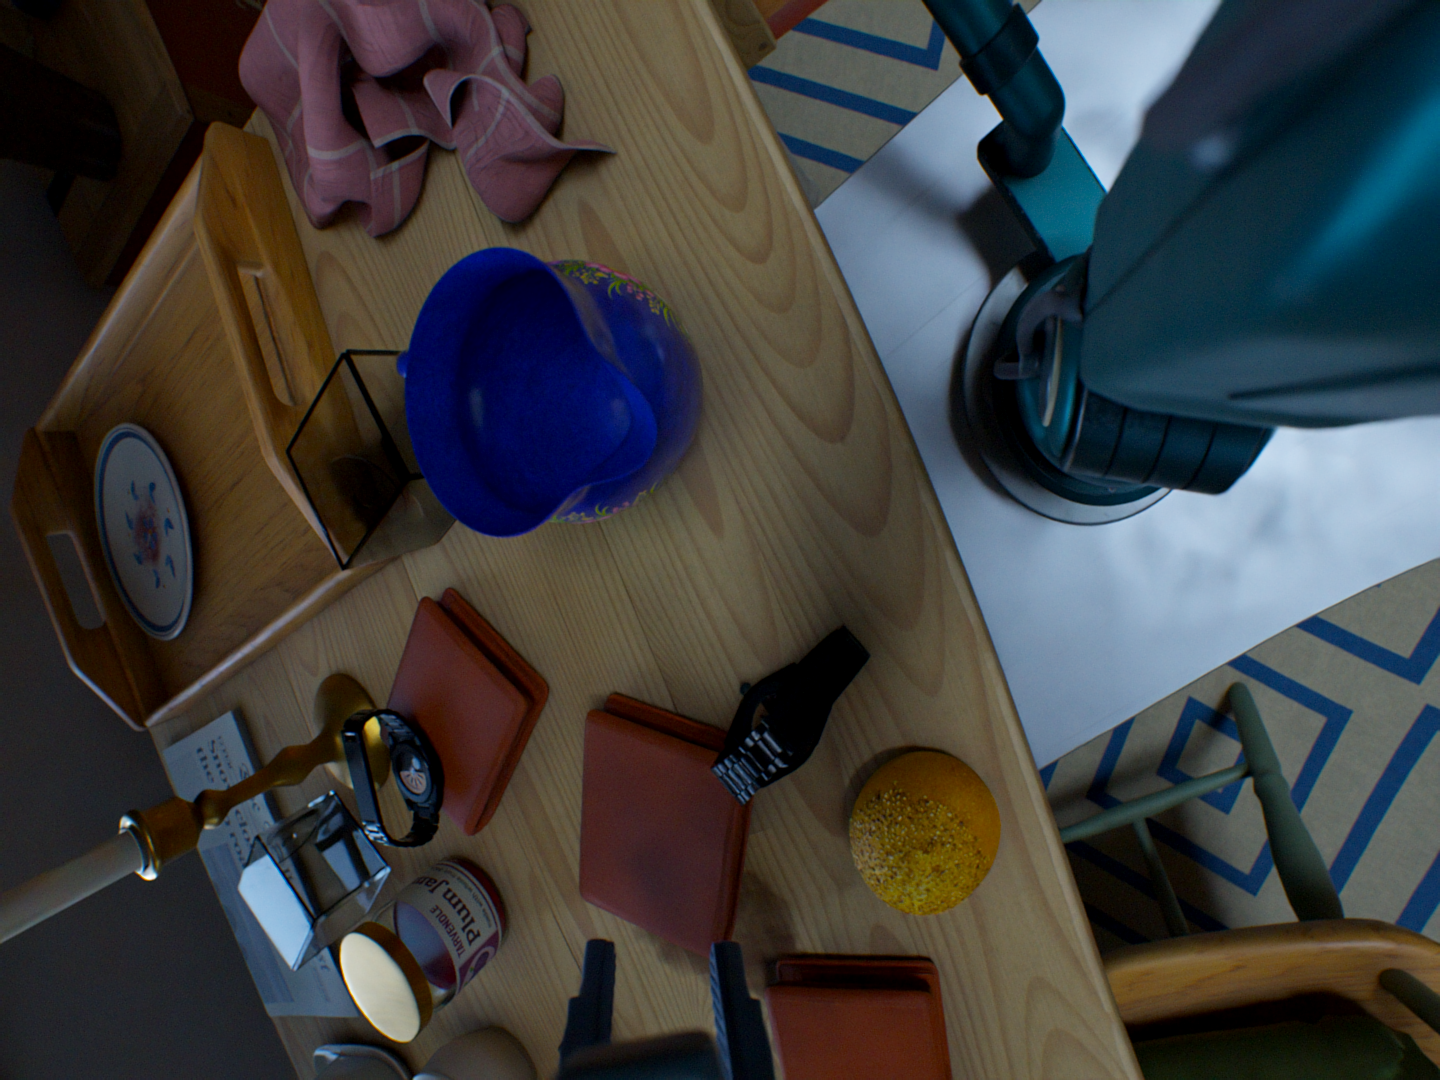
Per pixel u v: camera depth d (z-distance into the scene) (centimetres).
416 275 39.8
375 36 31.2
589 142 32.1
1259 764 73.6
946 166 40.3
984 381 37.6
